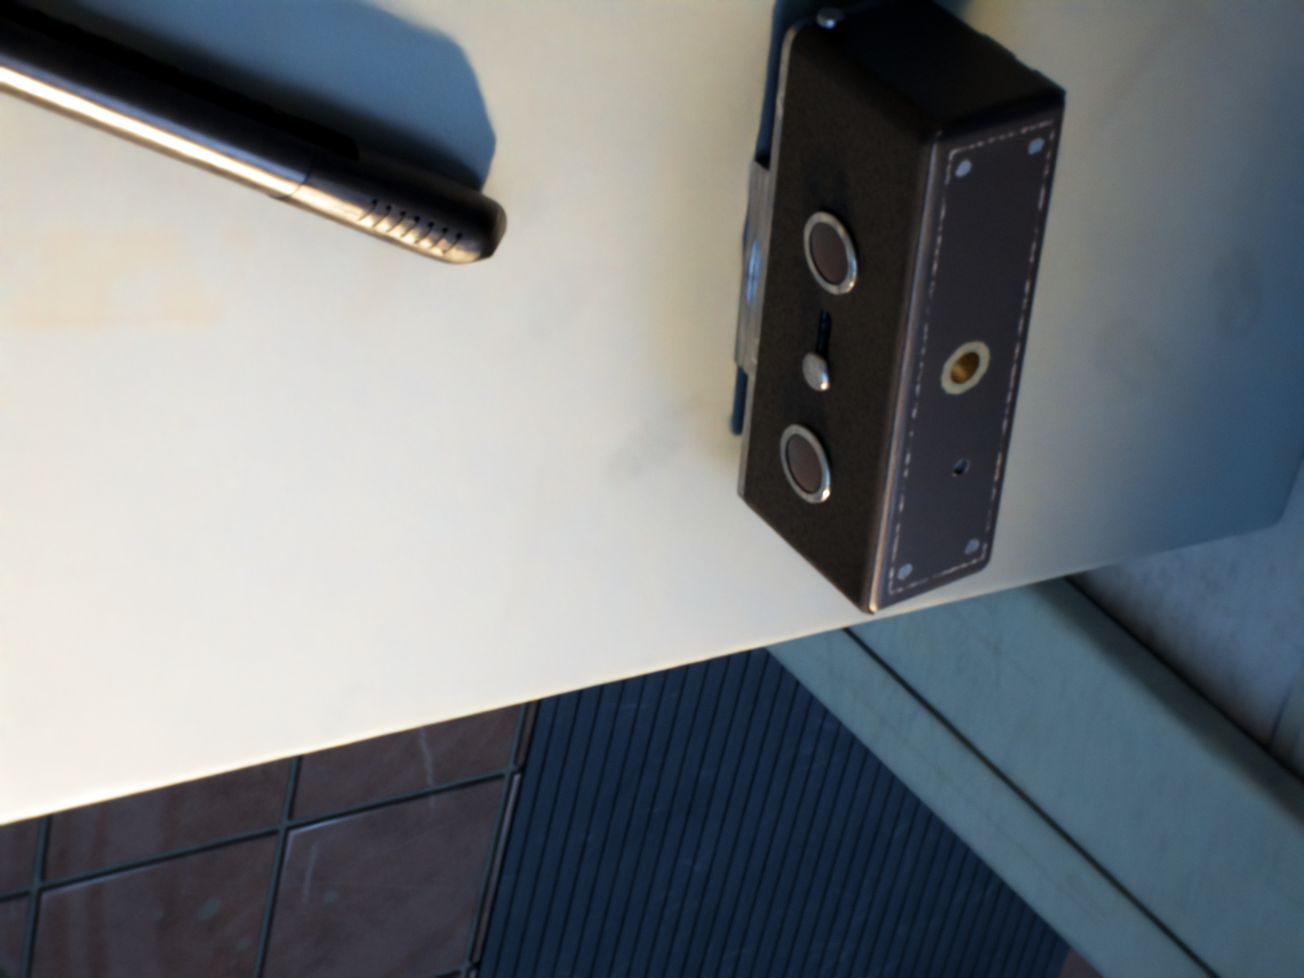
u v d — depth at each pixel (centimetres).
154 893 181.7
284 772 182.3
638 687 195.6
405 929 196.1
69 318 39.1
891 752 68.5
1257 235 51.8
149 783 44.3
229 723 44.5
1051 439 51.7
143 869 180.1
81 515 40.9
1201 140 49.7
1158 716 61.6
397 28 39.5
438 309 42.5
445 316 42.6
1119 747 62.7
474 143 41.3
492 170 41.7
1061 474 52.3
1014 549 52.7
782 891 216.0
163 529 41.8
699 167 43.8
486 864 197.7
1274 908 59.9
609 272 43.9
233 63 38.4
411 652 45.8
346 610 44.6
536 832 197.7
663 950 212.0
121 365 40.0
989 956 235.5
